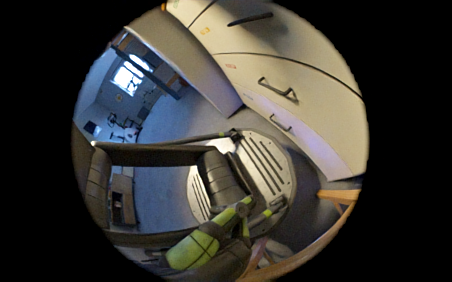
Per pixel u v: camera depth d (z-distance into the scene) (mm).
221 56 368
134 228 1038
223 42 257
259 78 314
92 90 1091
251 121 741
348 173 132
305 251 74
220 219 69
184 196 797
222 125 879
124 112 2670
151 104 3123
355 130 78
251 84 404
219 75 594
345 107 85
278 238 334
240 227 74
